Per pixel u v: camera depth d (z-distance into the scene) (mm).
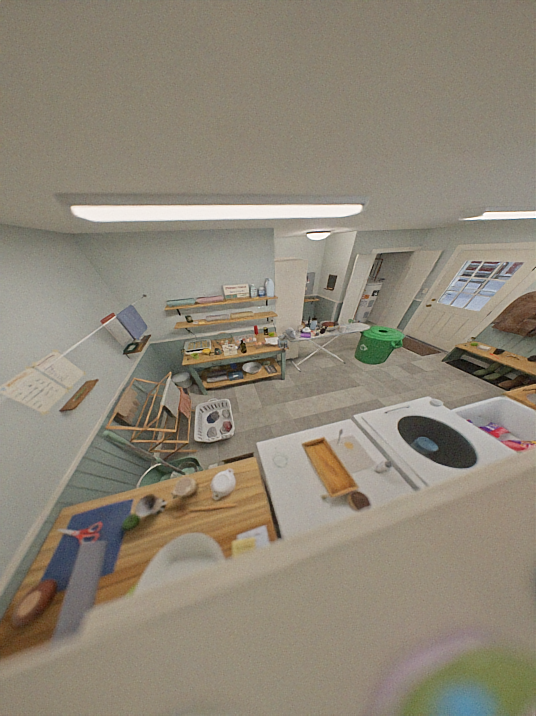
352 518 417
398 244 3053
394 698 117
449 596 161
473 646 128
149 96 242
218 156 403
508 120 331
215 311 2251
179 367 2764
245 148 377
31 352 934
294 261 2055
